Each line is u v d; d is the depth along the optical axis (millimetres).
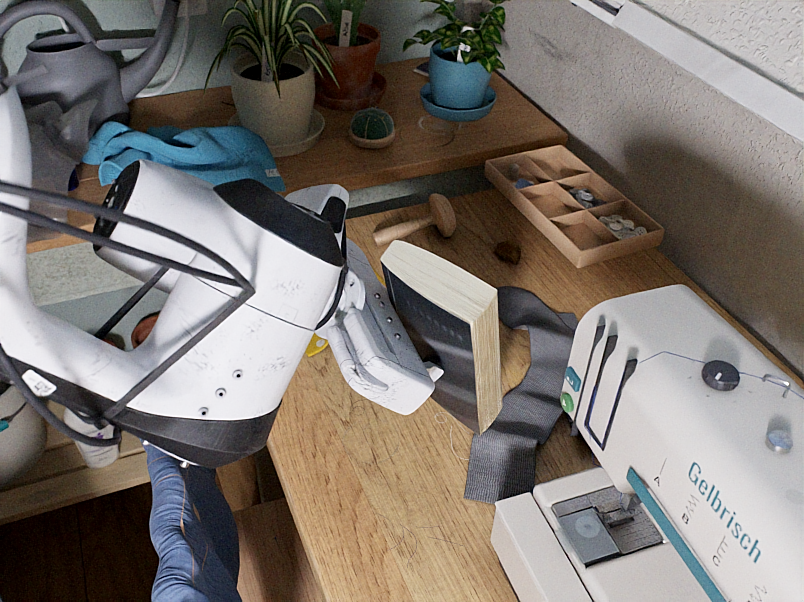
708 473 453
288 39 1124
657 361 509
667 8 788
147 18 1237
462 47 1214
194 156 1109
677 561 628
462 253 1080
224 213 487
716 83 708
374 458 805
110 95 1171
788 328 940
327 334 625
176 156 1108
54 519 1601
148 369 471
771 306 957
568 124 1277
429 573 707
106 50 1167
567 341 928
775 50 685
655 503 504
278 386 503
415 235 1110
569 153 1149
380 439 824
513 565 663
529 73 1352
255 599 1002
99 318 1545
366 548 725
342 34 1229
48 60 1109
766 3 701
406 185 1223
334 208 636
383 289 734
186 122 1242
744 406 478
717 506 443
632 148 1137
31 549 1547
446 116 1264
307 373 895
